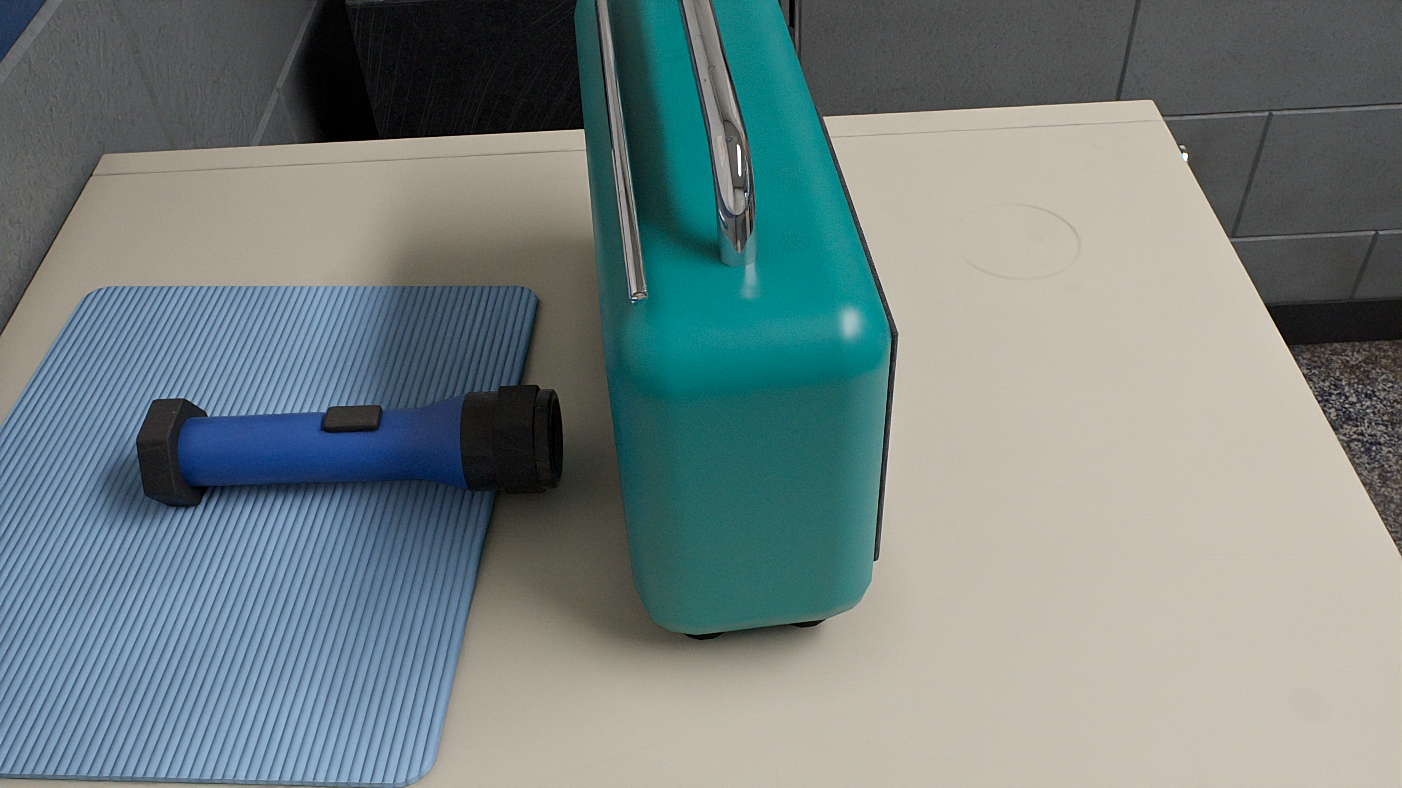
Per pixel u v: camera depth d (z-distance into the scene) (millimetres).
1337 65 1703
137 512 515
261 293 615
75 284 632
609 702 445
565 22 991
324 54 1177
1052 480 511
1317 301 1990
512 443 487
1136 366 557
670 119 431
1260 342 565
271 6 1035
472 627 471
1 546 505
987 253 620
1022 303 591
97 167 709
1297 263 1940
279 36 1051
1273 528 489
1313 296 1987
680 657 457
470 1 976
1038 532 492
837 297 361
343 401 557
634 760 428
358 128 1281
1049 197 651
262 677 454
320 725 439
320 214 667
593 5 501
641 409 362
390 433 495
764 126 425
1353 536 484
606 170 420
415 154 705
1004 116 708
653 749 431
